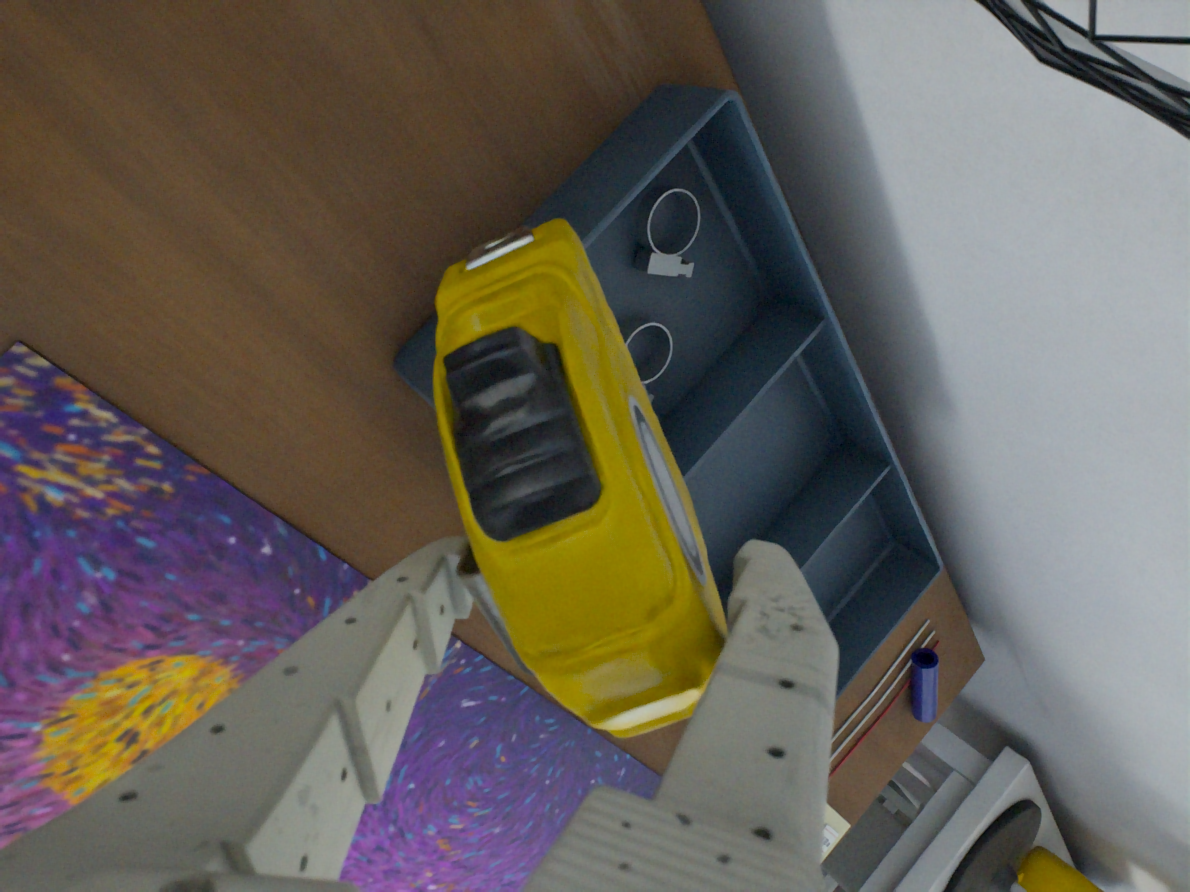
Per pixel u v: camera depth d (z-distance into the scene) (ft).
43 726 0.887
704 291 1.182
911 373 1.521
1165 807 2.525
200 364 0.838
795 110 1.162
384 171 0.868
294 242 0.844
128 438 0.822
